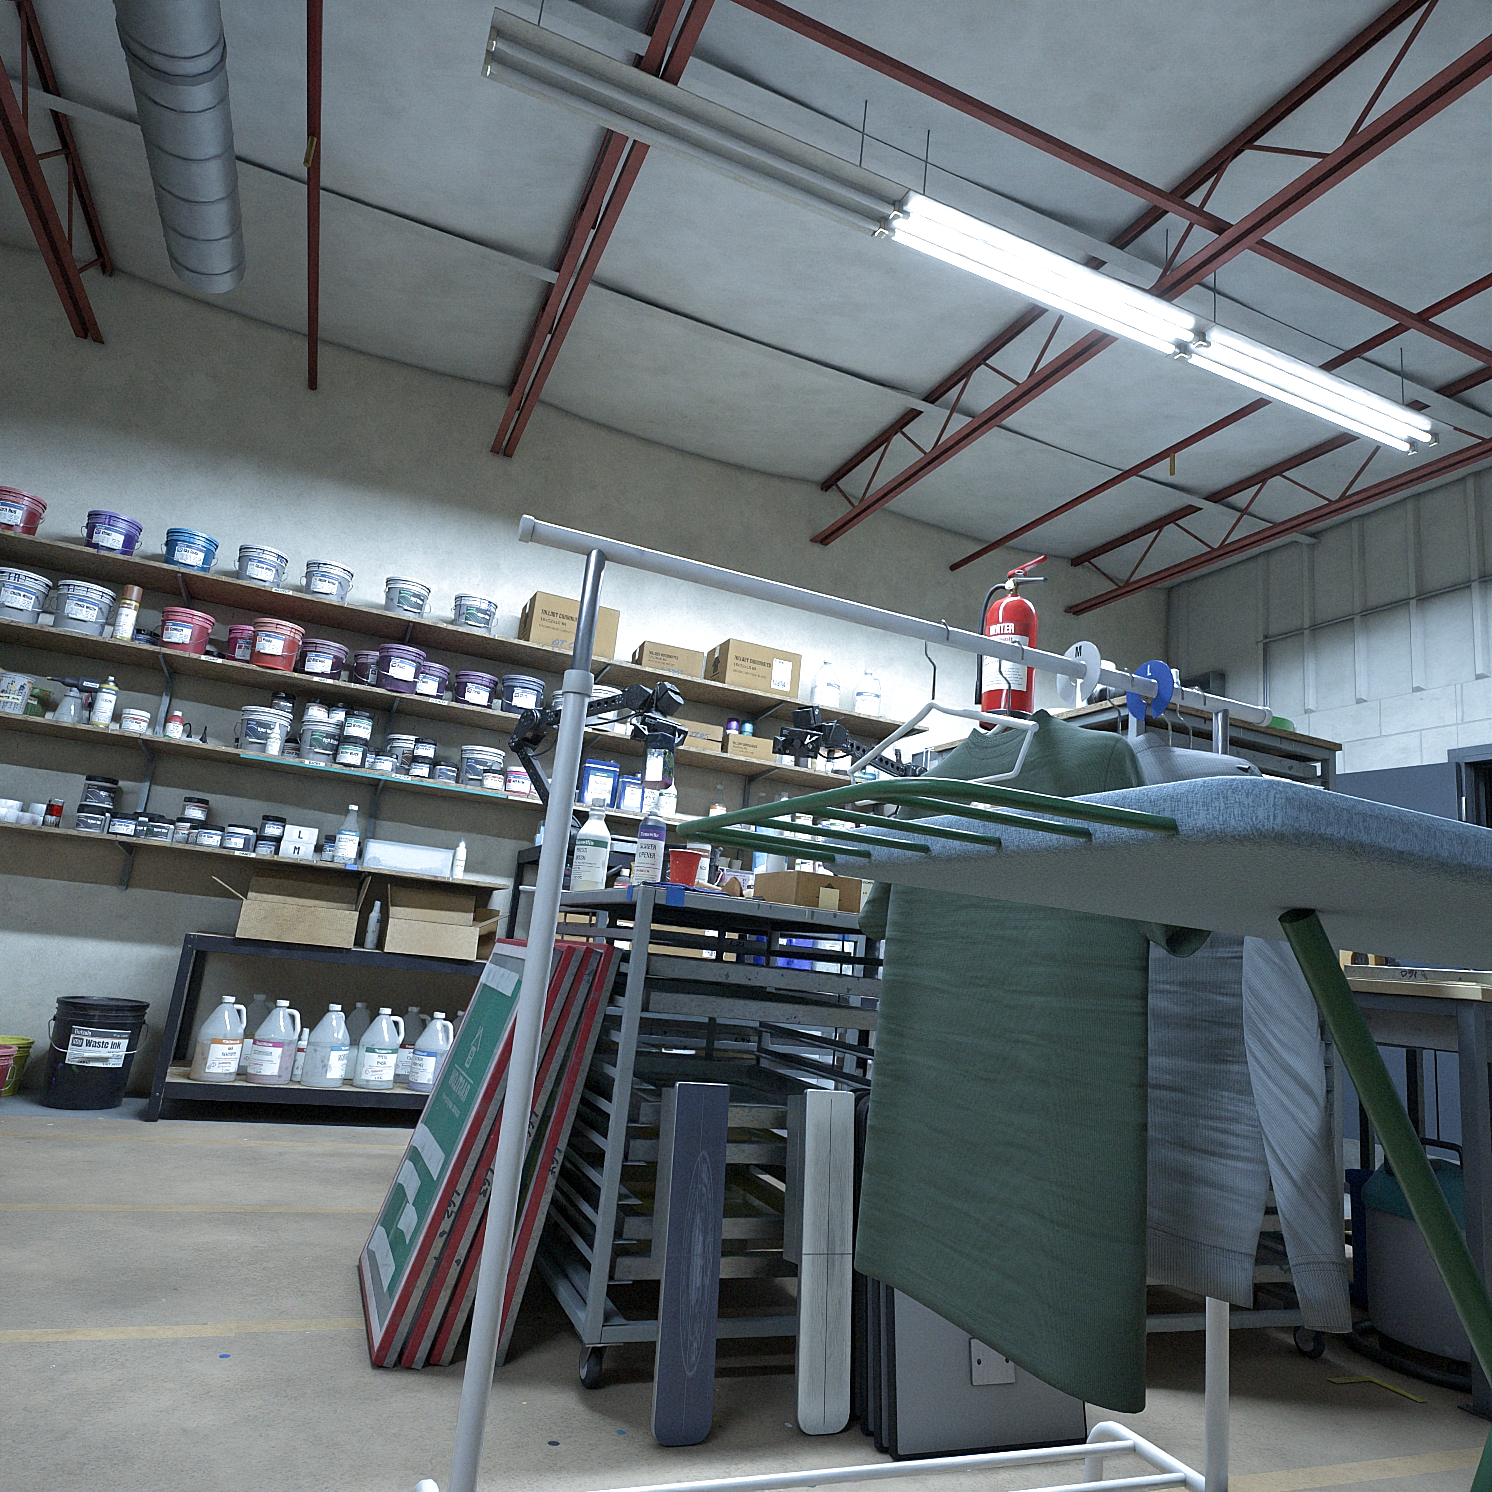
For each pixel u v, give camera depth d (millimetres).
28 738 4102
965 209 3562
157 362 4508
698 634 5336
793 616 5577
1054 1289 1058
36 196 3576
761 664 5067
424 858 4628
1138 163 3304
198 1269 2190
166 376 4513
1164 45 2855
